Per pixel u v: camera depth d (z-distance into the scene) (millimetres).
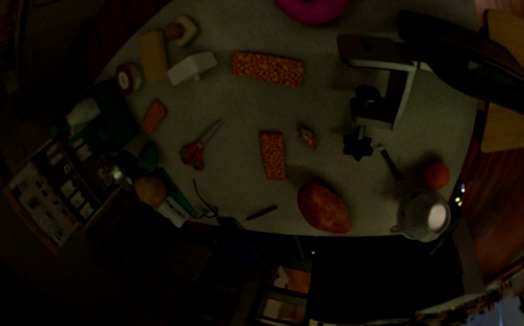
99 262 2063
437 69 104
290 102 309
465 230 852
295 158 380
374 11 176
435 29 116
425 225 249
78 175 1029
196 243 3027
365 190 378
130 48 307
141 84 367
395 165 318
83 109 314
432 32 110
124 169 542
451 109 213
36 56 557
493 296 1284
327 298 617
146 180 516
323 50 239
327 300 610
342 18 199
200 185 545
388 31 187
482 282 500
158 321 1981
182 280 2563
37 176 743
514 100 59
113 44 1044
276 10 216
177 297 2279
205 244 2966
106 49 1087
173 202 656
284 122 337
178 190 610
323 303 606
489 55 76
